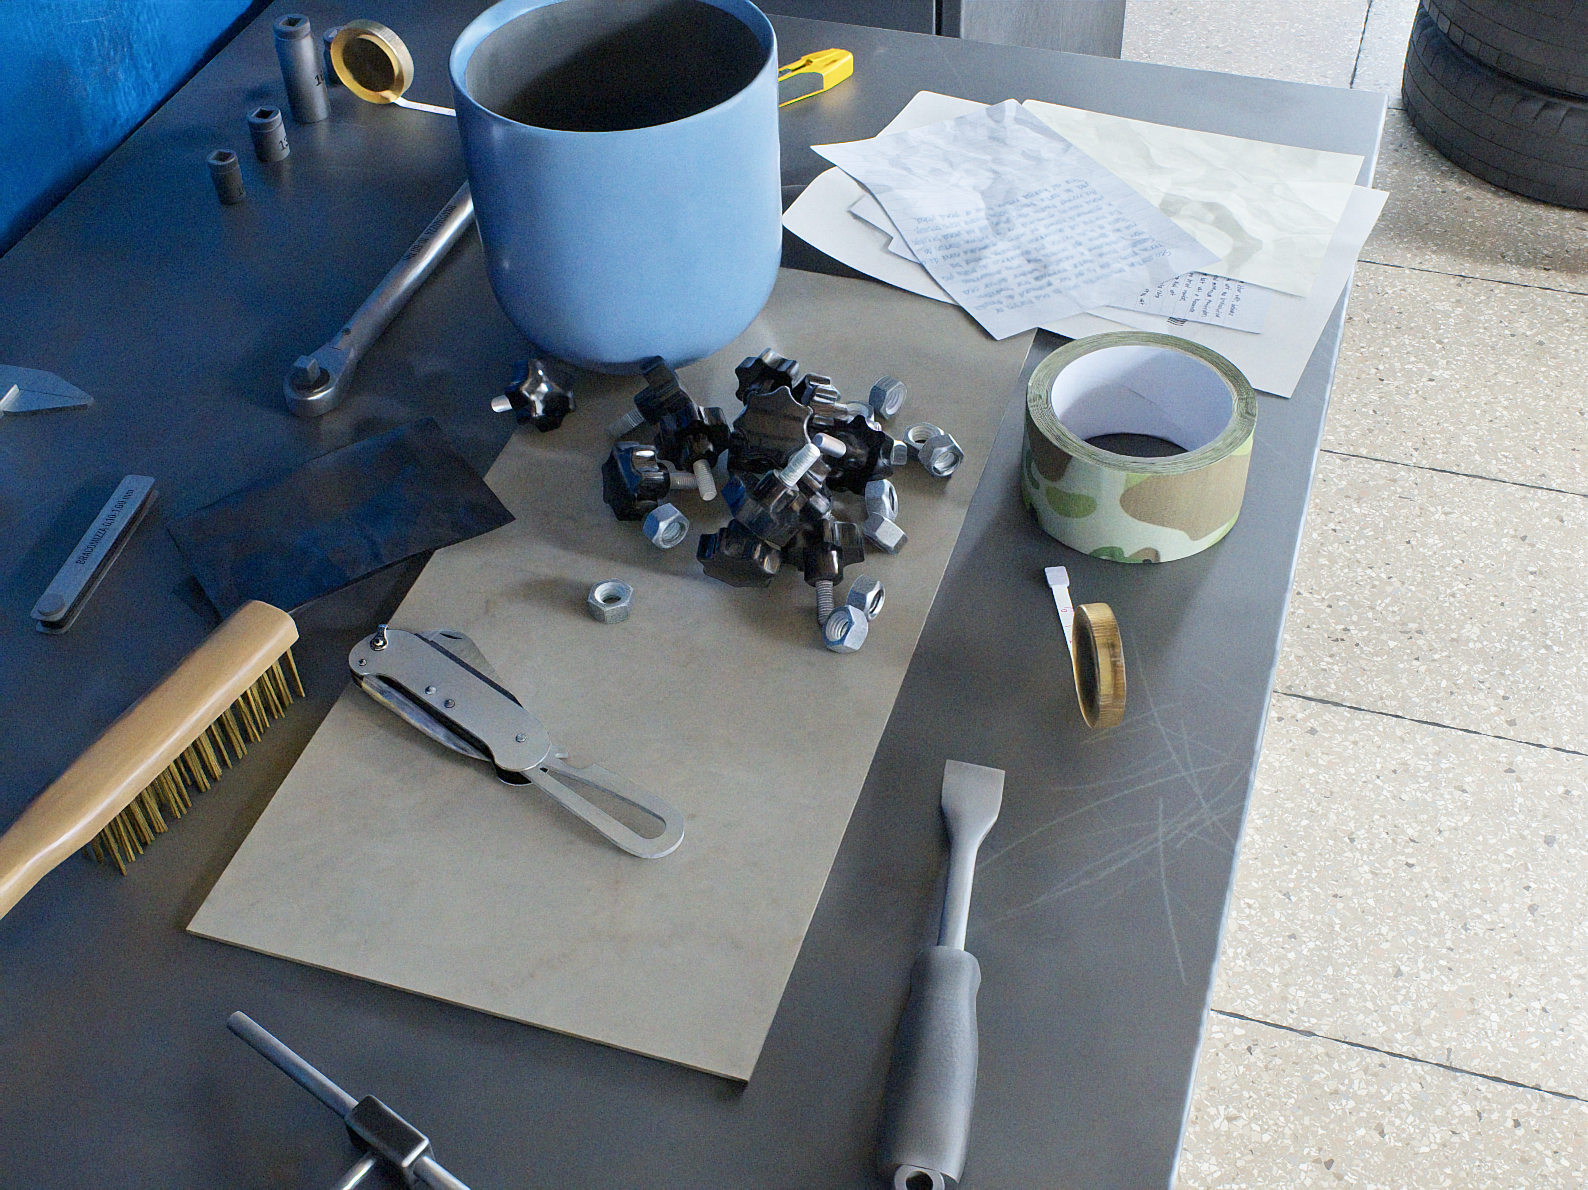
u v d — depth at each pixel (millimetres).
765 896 765
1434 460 2226
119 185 1164
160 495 957
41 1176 690
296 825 798
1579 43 2423
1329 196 1117
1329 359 1009
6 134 1128
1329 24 2966
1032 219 1103
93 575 910
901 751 823
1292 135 1168
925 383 998
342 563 894
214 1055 724
